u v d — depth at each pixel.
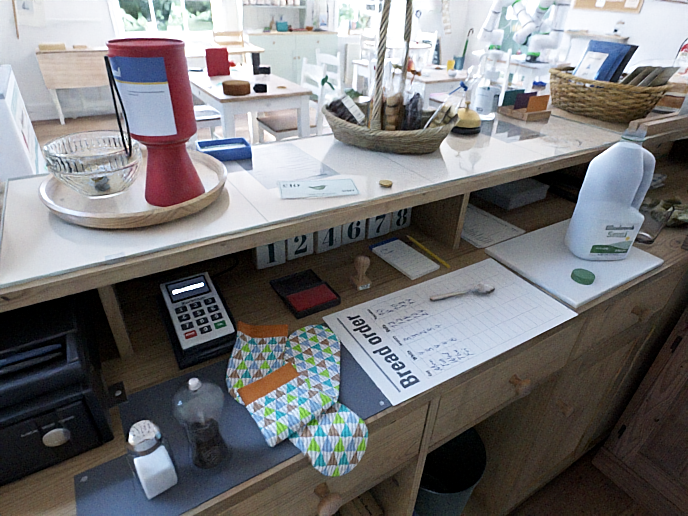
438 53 6.916
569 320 0.761
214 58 3.426
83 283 0.503
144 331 0.693
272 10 5.610
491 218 1.072
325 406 0.557
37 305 0.551
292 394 0.574
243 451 0.519
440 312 0.755
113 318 0.598
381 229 0.977
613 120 1.187
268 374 0.612
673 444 1.253
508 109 1.178
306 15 5.684
